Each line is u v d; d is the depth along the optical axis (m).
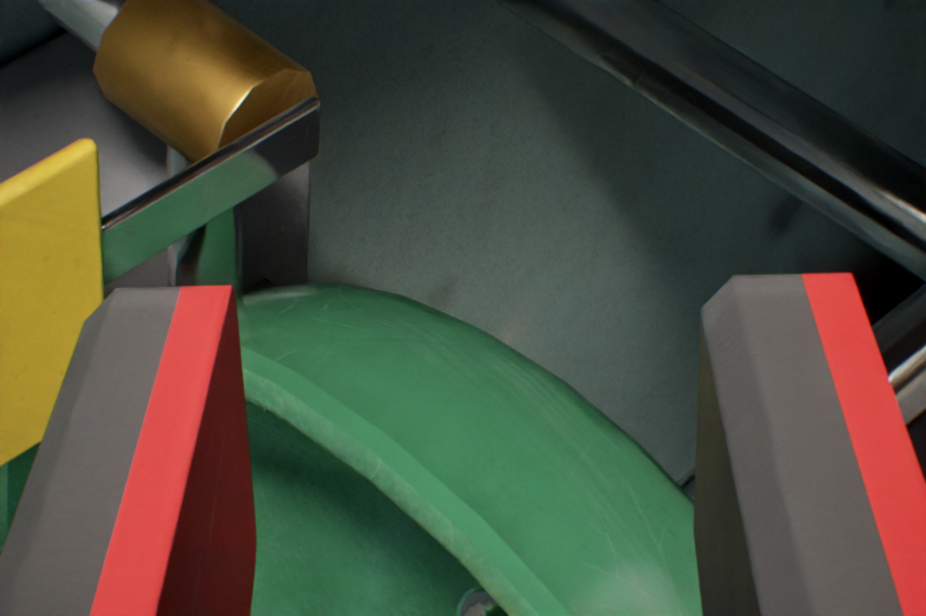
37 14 0.765
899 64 1.318
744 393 0.130
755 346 0.134
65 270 0.516
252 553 0.152
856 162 0.844
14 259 0.500
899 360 0.776
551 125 1.060
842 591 0.110
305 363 0.580
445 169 1.012
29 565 0.114
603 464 0.571
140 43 0.568
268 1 0.853
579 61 1.047
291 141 0.563
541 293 1.144
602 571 0.548
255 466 0.742
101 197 0.714
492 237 1.077
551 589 0.540
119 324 0.139
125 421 0.128
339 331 0.594
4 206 0.488
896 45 1.300
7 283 0.503
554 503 0.555
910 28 1.301
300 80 0.566
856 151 0.847
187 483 0.122
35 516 0.119
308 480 0.729
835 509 0.117
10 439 0.535
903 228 0.833
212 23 0.569
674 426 1.365
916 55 1.329
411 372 0.579
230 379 0.142
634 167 1.144
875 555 0.113
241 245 0.615
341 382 0.572
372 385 0.572
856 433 0.124
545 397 0.584
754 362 0.132
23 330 0.516
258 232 0.743
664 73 0.882
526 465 0.560
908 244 0.833
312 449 0.717
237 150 0.549
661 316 1.265
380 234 1.002
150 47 0.566
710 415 0.138
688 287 1.271
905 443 0.123
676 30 0.886
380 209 0.990
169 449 0.125
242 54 0.561
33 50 0.761
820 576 0.111
